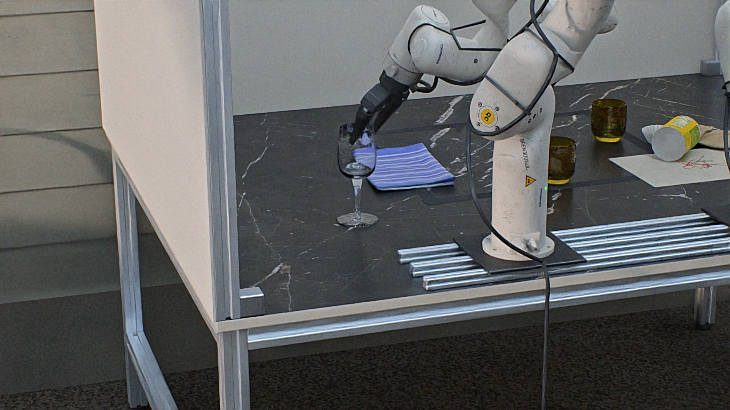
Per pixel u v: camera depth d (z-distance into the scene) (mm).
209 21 2196
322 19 3529
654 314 4206
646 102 3615
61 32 3514
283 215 2836
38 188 3610
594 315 4186
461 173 3081
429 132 3379
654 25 3810
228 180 2282
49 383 3775
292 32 3515
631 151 3221
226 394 2405
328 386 3778
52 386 3780
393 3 3572
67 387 3787
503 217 2524
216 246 2310
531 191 2499
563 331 4097
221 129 2263
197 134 2303
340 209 2867
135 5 2768
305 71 3555
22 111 3543
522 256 2487
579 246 2606
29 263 3666
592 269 2552
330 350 3978
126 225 3489
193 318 3834
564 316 4158
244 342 2386
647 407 3652
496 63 2376
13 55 3496
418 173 3048
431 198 2925
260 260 2607
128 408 3670
